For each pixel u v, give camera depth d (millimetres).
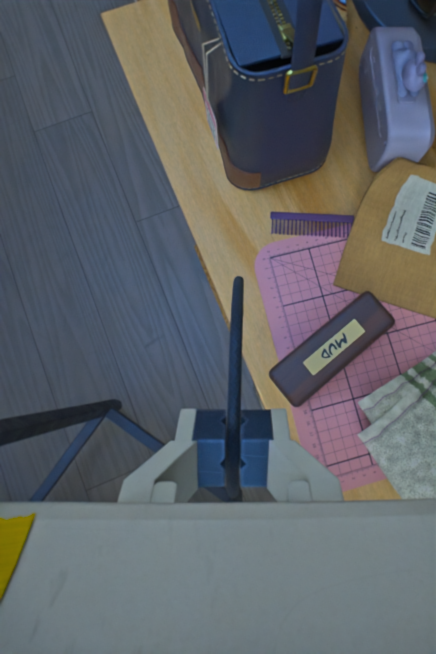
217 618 85
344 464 438
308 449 440
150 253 1377
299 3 274
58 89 1484
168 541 99
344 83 536
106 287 1347
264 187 491
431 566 95
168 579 91
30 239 1369
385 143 453
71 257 1362
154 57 532
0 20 1533
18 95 1473
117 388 1285
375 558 97
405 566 95
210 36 369
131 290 1349
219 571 93
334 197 504
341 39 341
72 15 1550
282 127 395
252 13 341
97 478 1230
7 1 1551
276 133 400
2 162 1419
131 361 1303
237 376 152
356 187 508
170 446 138
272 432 146
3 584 89
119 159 1440
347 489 433
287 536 101
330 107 395
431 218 496
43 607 86
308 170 488
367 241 485
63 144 1442
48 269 1351
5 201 1391
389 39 461
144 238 1386
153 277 1361
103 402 1140
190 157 506
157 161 1444
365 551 98
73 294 1338
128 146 1451
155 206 1411
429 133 442
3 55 1504
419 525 104
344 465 438
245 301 473
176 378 1299
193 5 389
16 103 1467
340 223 491
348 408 450
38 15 1545
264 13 341
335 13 345
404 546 99
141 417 1271
